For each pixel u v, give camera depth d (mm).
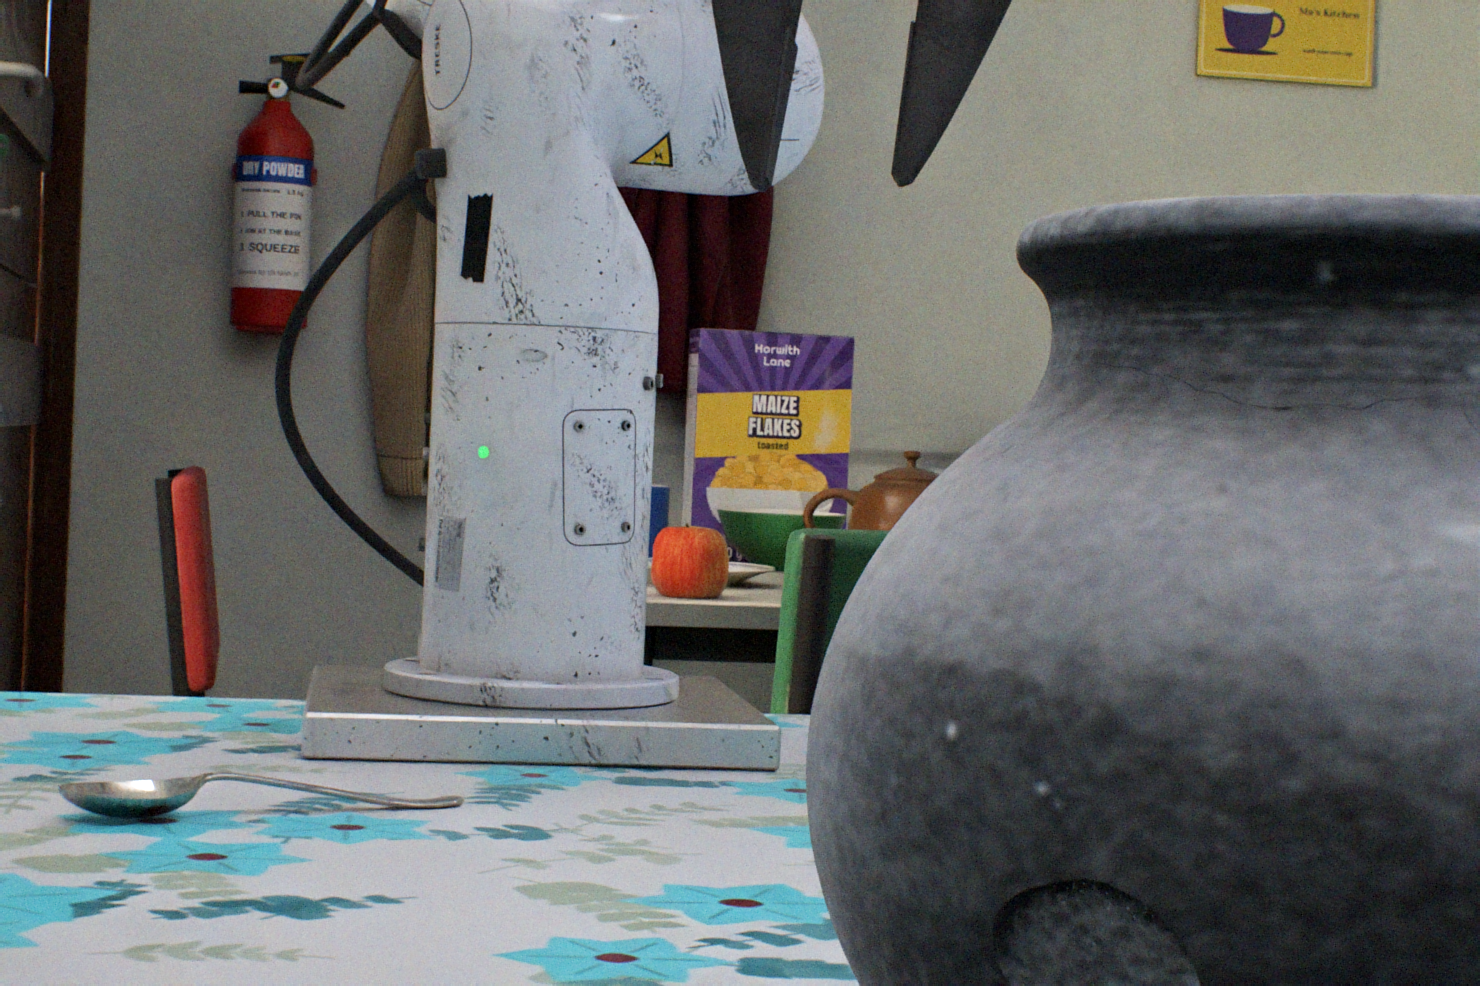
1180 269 359
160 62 3244
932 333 3418
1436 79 3523
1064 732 331
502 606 999
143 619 3260
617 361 1009
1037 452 370
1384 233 337
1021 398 3440
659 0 1019
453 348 1013
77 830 764
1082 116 3443
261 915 648
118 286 3243
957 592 358
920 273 3413
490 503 1001
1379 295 343
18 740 960
